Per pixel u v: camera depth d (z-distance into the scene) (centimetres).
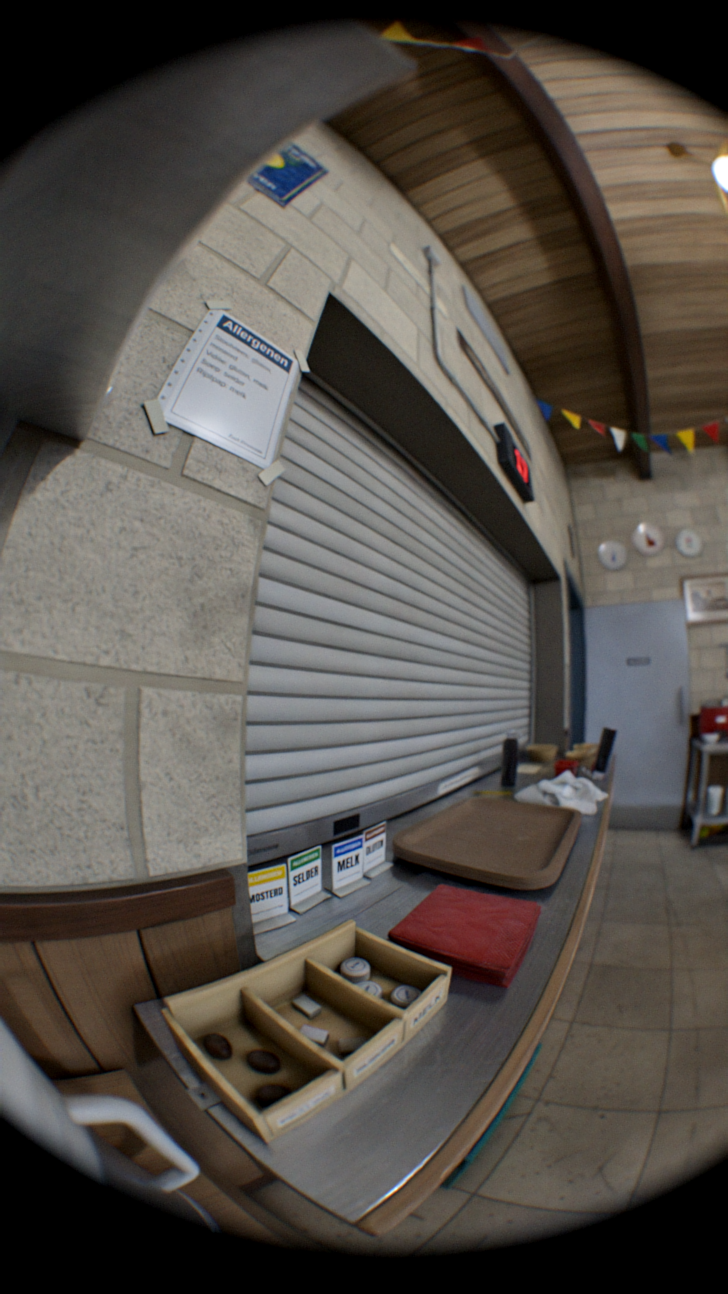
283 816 62.9
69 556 21.3
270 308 37.3
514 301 161.8
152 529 27.9
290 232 38.0
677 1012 48.9
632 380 177.2
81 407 16.8
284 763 64.8
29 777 16.8
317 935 37.7
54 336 9.7
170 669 29.1
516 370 200.9
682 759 231.4
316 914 43.1
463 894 45.7
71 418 17.5
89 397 16.2
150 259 7.9
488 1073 14.1
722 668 229.5
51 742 19.0
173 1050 12.2
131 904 20.0
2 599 16.2
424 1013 21.8
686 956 77.5
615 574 304.9
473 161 63.3
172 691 29.1
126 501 25.4
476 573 148.6
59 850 17.3
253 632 62.3
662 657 258.2
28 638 18.2
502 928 35.6
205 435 31.7
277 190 32.1
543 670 209.9
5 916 9.8
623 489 305.0
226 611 34.6
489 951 30.9
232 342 32.9
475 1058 16.3
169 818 26.8
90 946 15.6
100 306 9.4
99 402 17.9
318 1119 8.7
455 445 99.5
